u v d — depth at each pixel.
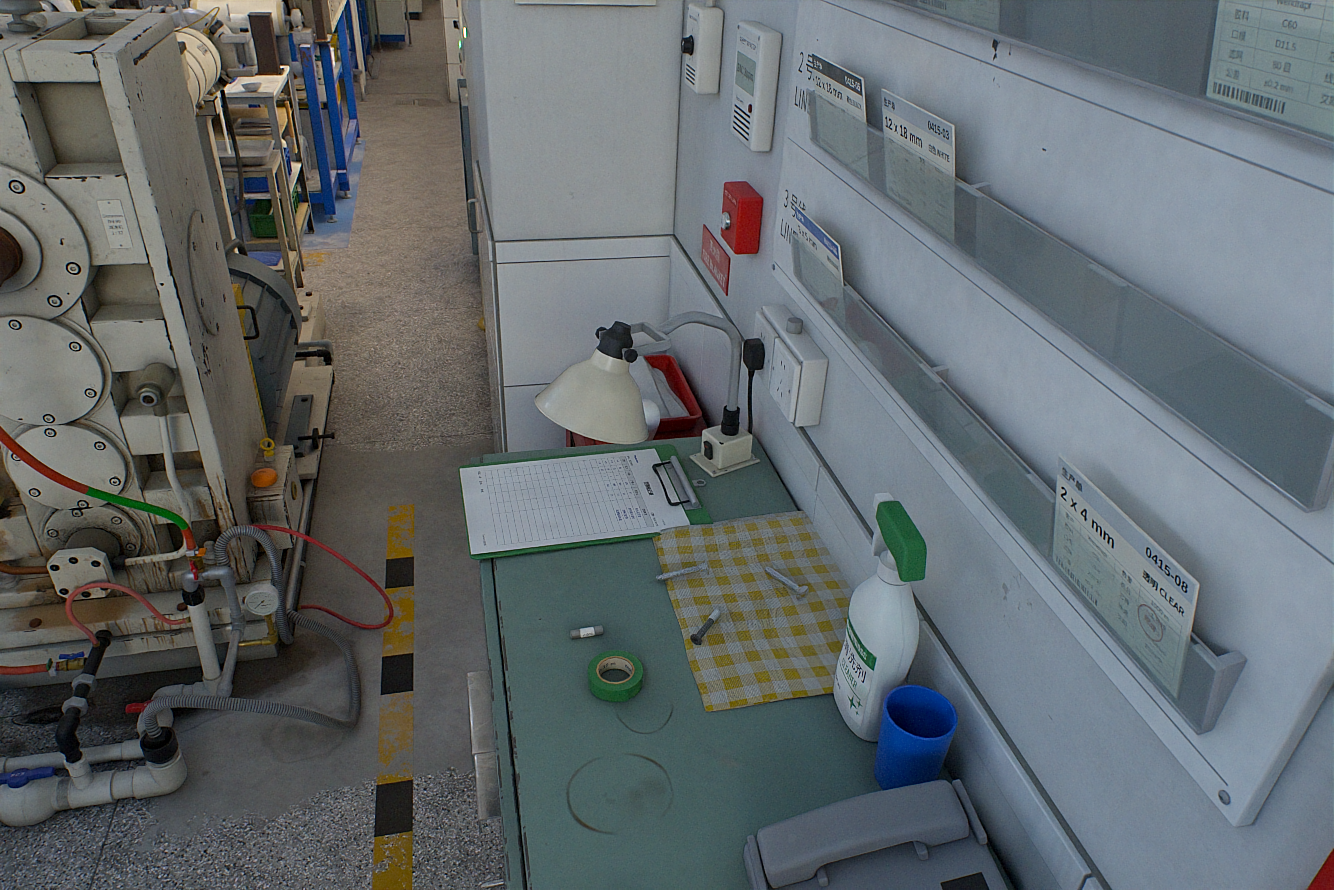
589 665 1.044
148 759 1.764
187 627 2.029
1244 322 0.557
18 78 1.501
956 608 0.954
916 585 1.037
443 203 4.947
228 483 1.968
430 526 2.592
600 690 1.020
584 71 1.800
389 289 3.963
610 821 0.899
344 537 2.537
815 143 1.140
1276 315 0.535
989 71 0.791
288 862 1.726
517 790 0.928
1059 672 0.792
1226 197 0.563
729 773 0.951
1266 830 0.594
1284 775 0.577
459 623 2.272
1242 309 0.558
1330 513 0.512
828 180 1.141
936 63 0.874
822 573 1.219
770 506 1.348
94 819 1.787
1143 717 0.672
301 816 1.808
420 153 5.733
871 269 1.045
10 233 1.594
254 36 3.877
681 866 0.862
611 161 1.902
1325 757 0.547
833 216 1.136
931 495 0.986
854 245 1.083
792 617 1.147
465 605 2.327
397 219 4.708
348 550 2.491
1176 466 0.620
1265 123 0.518
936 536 0.983
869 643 0.934
